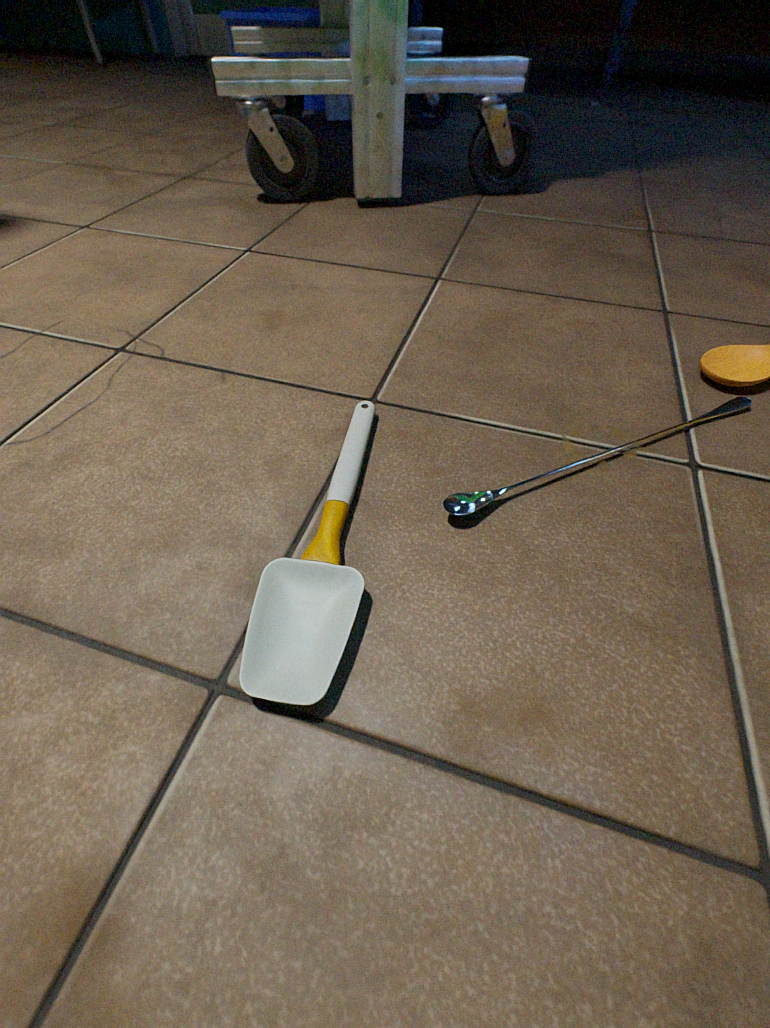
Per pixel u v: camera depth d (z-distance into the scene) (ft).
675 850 0.751
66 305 1.912
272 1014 0.623
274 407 1.485
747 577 1.085
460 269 2.189
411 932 0.677
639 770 0.819
